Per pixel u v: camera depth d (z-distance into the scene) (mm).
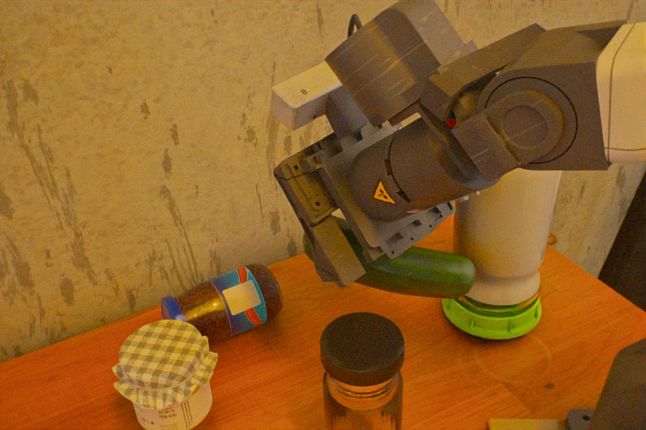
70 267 680
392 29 389
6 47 557
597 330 681
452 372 644
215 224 741
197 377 562
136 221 692
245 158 719
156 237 712
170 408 560
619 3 884
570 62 331
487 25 794
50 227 650
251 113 697
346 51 400
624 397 420
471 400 616
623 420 420
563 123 346
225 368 661
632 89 321
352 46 398
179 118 661
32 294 674
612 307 707
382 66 397
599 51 334
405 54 393
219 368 661
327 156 493
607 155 342
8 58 561
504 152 359
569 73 332
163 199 695
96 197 658
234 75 667
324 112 491
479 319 656
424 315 709
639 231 975
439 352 666
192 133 675
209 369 577
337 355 486
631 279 991
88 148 631
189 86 650
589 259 1145
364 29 394
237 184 730
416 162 415
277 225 783
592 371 637
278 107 476
